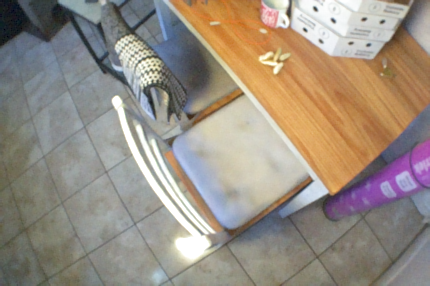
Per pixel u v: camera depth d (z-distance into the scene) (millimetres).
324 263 1313
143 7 1891
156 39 1779
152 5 1894
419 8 770
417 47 851
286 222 1390
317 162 721
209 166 978
